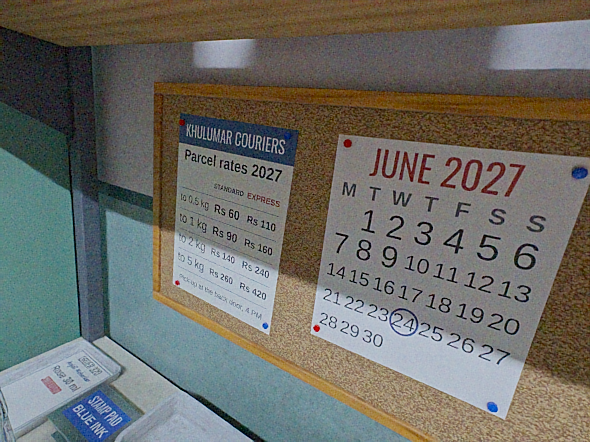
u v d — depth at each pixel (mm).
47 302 597
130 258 558
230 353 464
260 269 392
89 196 530
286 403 423
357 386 349
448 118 260
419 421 319
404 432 324
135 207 524
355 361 345
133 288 570
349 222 320
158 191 463
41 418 427
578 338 241
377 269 313
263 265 388
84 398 462
